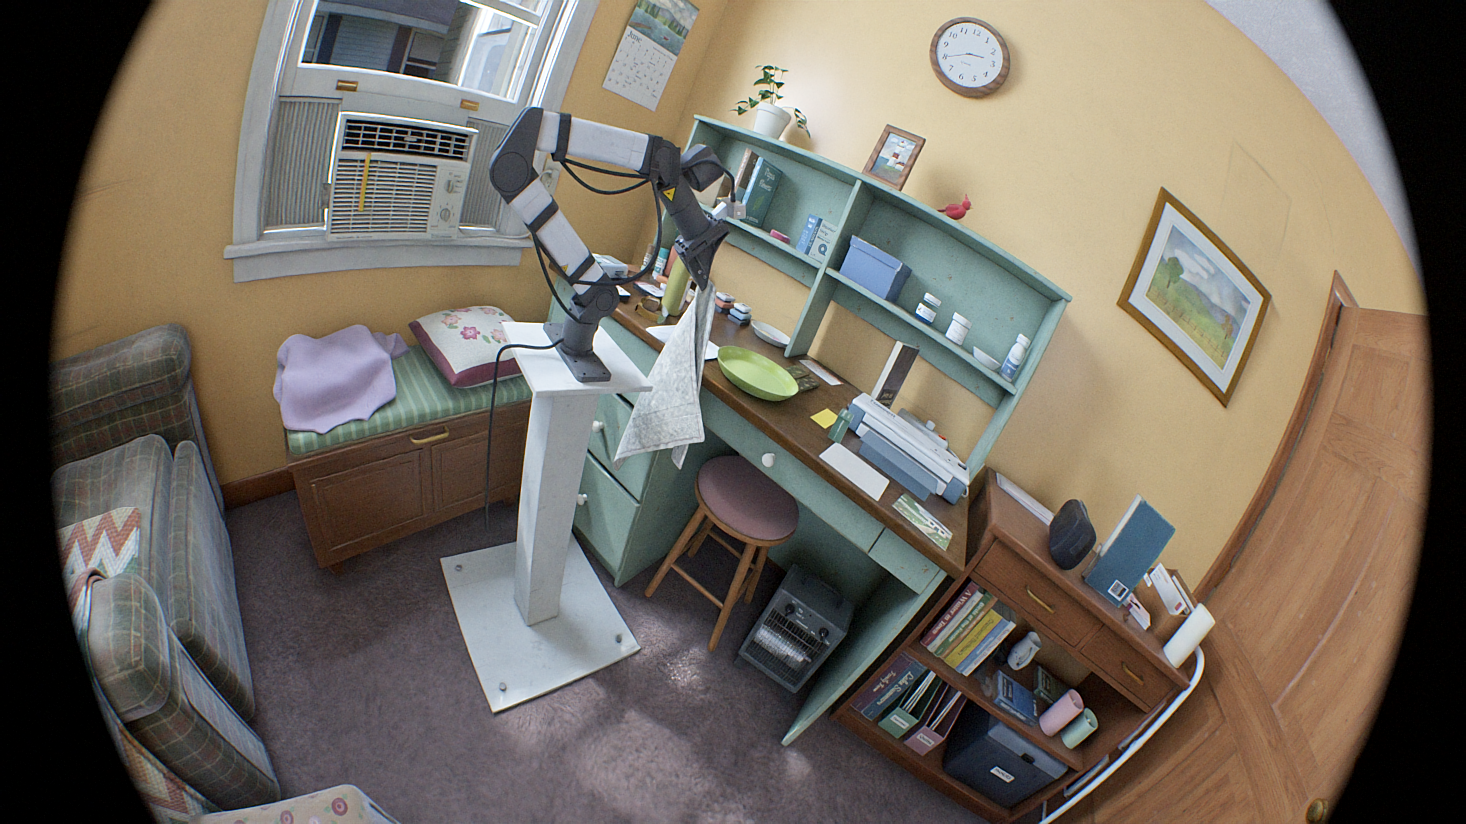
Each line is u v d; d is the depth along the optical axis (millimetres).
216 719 164
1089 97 777
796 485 862
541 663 925
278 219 574
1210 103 516
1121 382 900
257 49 268
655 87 1339
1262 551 544
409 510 897
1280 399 539
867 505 756
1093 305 918
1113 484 945
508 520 1261
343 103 577
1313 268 371
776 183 1318
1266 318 549
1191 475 781
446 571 982
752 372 1014
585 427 804
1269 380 566
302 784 332
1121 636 642
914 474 856
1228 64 410
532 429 801
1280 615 375
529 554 888
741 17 1305
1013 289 1017
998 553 821
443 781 564
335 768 419
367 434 714
